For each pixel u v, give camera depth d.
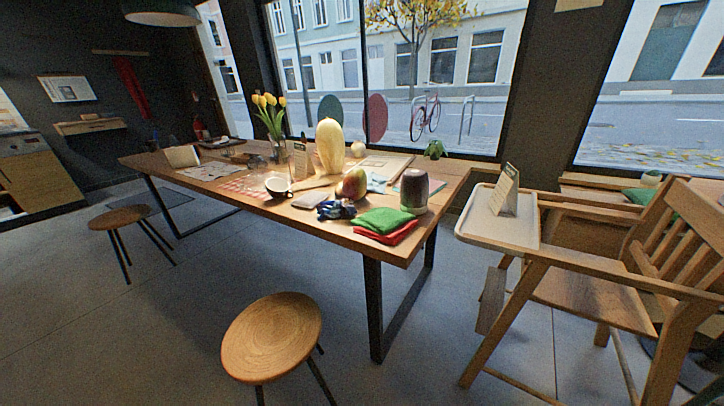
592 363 1.069
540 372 1.048
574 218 1.386
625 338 1.159
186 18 1.573
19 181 2.392
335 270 1.680
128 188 3.340
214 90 3.513
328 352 1.172
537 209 0.844
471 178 2.029
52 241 2.205
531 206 0.887
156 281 1.671
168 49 3.606
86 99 3.050
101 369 1.153
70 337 1.315
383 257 0.687
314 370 0.827
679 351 0.587
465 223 0.811
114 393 1.058
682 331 0.570
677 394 0.953
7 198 2.733
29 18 2.615
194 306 1.462
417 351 1.155
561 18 1.363
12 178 2.354
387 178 1.120
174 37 3.395
